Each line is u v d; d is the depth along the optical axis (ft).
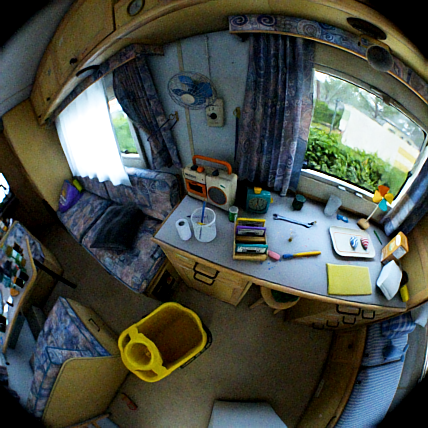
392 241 1.080
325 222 1.805
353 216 1.812
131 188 3.134
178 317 3.161
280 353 2.410
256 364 2.324
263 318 3.120
